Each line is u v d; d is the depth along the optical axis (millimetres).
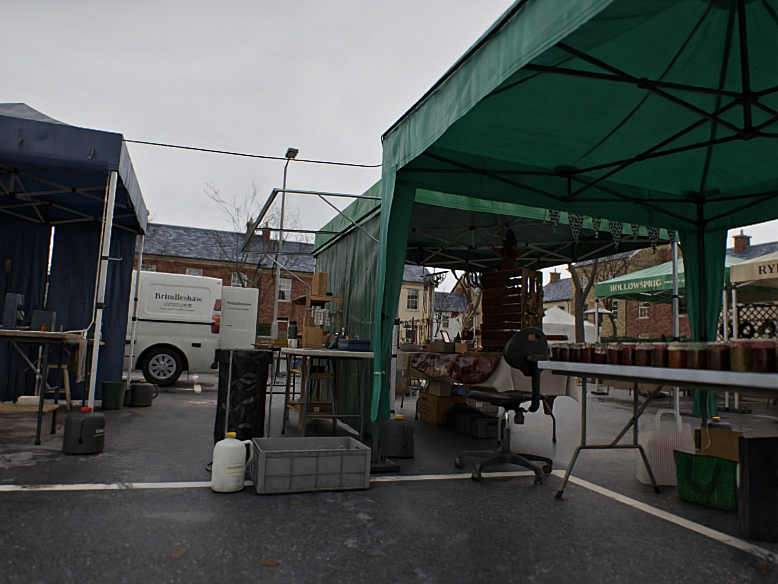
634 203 4467
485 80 2372
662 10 2779
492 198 3969
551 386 4601
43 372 3630
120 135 3809
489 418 5136
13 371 5570
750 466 2295
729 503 2705
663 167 4216
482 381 4649
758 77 3309
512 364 3247
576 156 4013
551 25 1940
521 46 2106
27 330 3721
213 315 8805
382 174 3639
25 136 3588
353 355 3912
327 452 2838
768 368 1760
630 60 3240
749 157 3968
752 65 3271
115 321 5966
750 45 3181
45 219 5745
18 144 3511
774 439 2273
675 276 5183
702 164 4267
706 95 3577
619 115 3590
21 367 5604
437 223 6996
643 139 3851
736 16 3108
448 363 5208
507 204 4528
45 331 3673
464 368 4942
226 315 9134
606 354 2623
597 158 4036
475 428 4833
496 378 4393
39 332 3616
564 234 6638
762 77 3291
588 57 2417
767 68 3224
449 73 2704
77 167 3606
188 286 8777
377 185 4700
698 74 3394
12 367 5570
